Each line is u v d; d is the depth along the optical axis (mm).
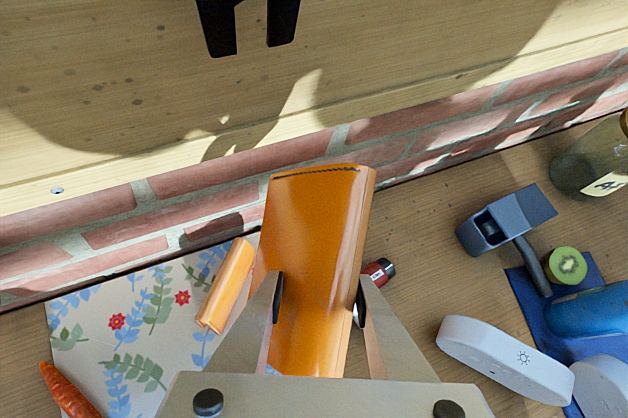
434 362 497
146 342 461
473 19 281
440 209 591
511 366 427
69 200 324
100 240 398
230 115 270
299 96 282
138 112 234
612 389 441
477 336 437
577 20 340
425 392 83
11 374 434
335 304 168
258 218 516
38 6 161
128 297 479
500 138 608
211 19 156
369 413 77
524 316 538
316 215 185
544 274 538
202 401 76
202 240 515
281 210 215
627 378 438
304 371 169
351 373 479
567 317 497
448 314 525
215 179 382
